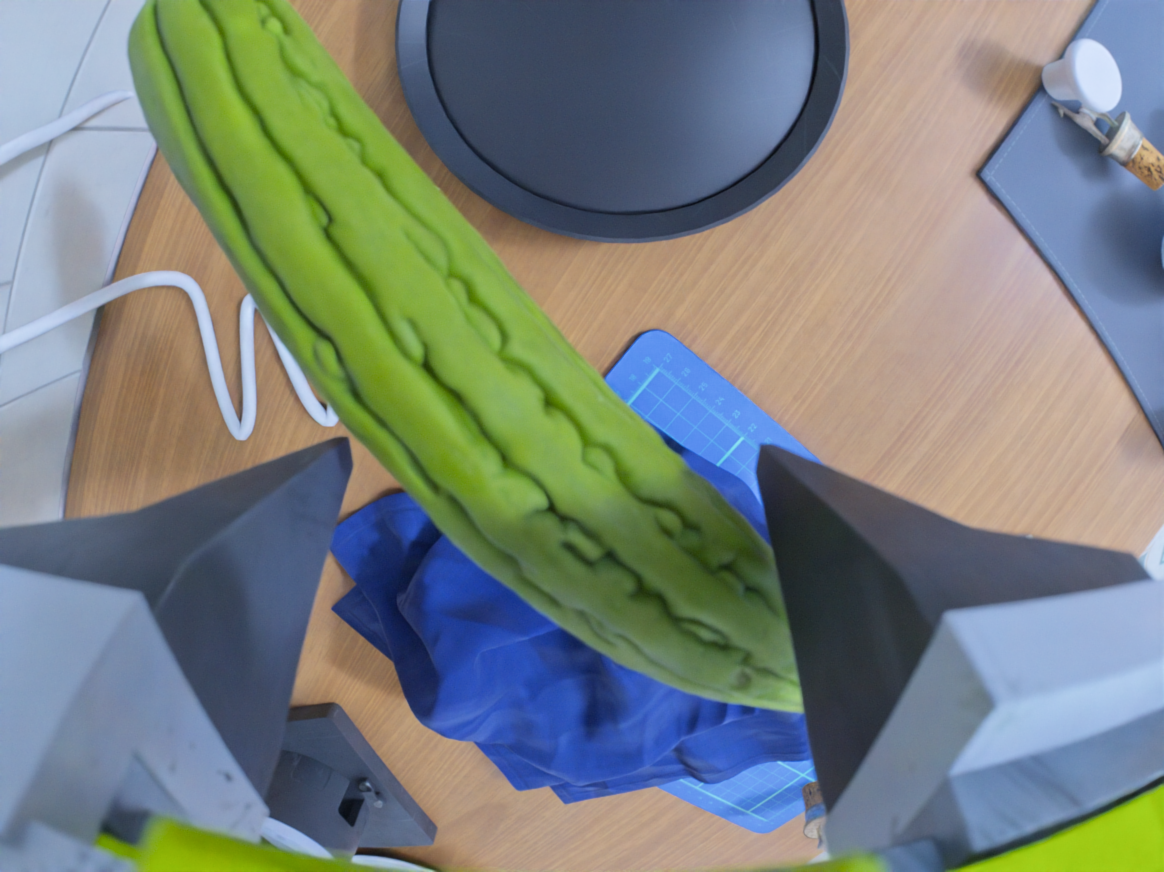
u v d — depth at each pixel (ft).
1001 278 0.815
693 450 0.941
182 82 0.243
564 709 1.066
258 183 0.252
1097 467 0.903
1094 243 0.759
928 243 0.811
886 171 0.782
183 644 0.177
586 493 0.287
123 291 0.767
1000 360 0.859
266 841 0.959
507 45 0.720
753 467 0.944
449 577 0.926
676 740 1.074
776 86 0.713
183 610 0.180
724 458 0.942
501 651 1.011
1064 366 0.849
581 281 0.878
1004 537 0.213
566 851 1.344
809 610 0.268
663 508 0.309
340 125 0.282
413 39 0.713
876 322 0.861
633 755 1.048
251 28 0.252
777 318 0.873
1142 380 0.824
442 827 1.347
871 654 0.203
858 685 0.210
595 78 0.730
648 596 0.302
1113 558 0.185
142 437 1.027
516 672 1.021
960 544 0.209
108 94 0.639
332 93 0.280
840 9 0.645
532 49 0.720
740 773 1.185
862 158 0.780
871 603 0.207
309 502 0.296
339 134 0.282
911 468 0.935
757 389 0.912
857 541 0.223
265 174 0.252
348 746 1.191
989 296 0.827
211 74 0.242
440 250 0.282
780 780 1.189
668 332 0.894
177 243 0.892
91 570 0.173
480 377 0.275
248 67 0.248
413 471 0.296
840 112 0.760
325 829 1.095
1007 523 0.956
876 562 0.206
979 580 0.182
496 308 0.295
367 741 1.245
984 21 0.673
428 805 1.316
